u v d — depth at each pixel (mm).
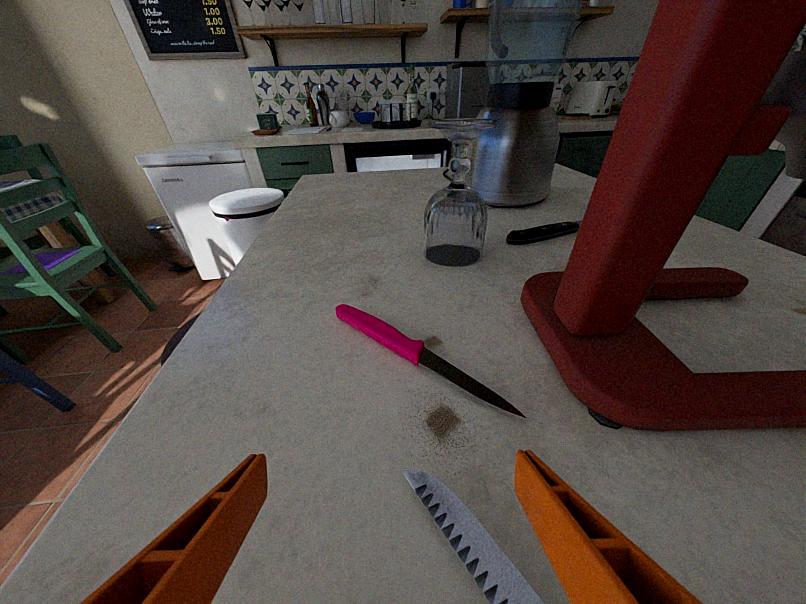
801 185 1078
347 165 1624
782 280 314
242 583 131
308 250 406
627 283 188
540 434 183
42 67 1731
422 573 132
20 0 1569
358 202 575
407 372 226
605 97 1778
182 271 2270
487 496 156
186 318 1787
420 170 788
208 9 1660
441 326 268
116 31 1679
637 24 1938
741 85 126
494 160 482
